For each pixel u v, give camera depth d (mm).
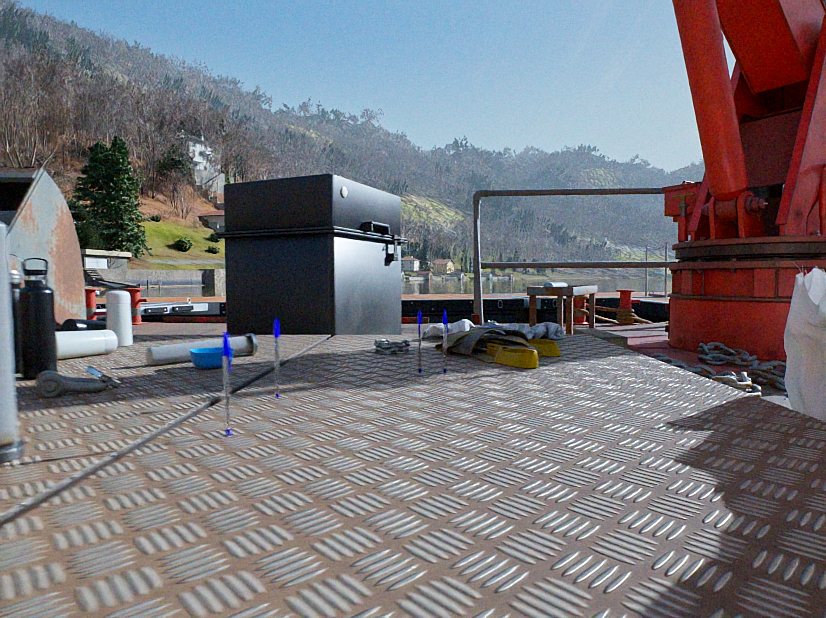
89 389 1020
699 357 2040
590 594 367
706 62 2012
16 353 1243
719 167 2117
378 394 1024
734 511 493
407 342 1619
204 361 1289
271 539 451
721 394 993
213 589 375
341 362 1419
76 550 427
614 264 3952
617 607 351
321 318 2283
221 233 2443
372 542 446
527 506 515
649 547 431
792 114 2310
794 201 2084
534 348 1479
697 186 2472
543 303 9229
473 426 798
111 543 440
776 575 383
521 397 990
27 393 1028
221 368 1328
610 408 899
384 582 386
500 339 1573
